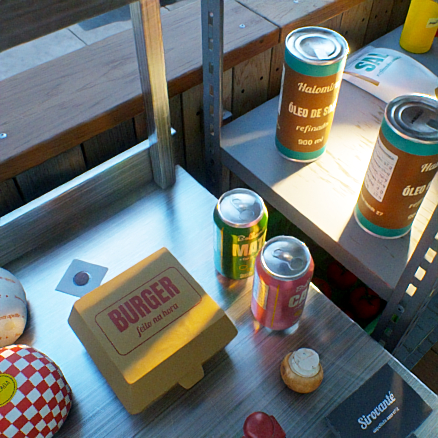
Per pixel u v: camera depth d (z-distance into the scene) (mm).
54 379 537
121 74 768
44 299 654
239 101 946
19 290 619
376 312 1042
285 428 566
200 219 749
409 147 591
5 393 516
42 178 730
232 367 608
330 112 749
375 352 628
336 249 721
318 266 1146
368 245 710
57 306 649
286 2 925
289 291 560
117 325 544
